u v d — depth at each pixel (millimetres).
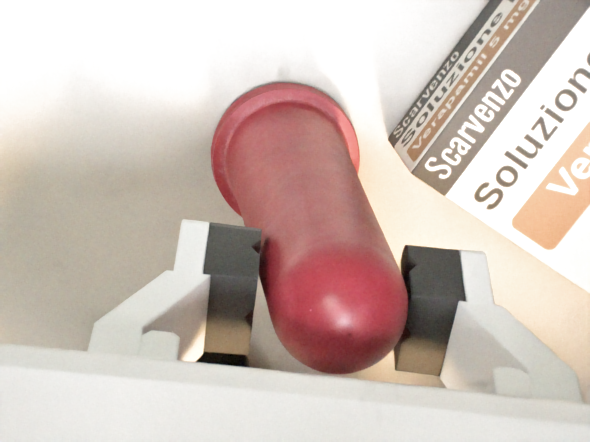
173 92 299
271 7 295
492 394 186
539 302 326
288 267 210
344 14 298
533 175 283
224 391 178
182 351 216
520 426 180
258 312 319
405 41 301
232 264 217
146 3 292
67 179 304
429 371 226
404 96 305
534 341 208
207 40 296
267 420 175
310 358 208
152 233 310
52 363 179
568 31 273
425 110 294
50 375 177
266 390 179
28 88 296
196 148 304
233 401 177
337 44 300
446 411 180
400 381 330
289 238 219
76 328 316
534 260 322
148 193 307
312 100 296
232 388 179
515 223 286
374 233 221
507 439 177
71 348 318
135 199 307
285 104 293
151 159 304
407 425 177
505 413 181
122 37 294
